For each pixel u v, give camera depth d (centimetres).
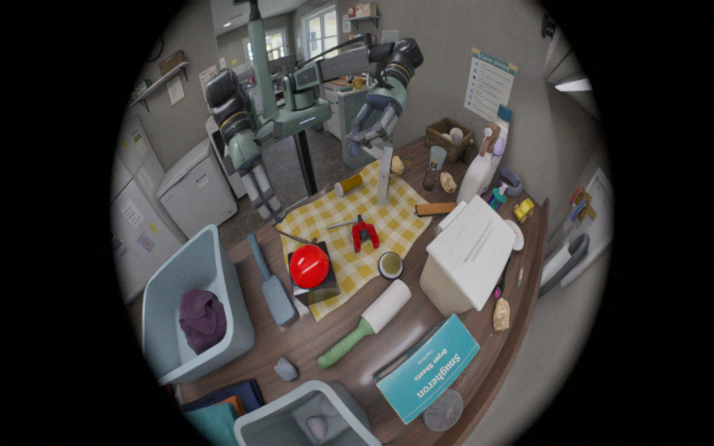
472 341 21.3
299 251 31.5
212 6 76.1
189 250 29.2
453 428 15.5
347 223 48.1
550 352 13.7
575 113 22.7
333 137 281.6
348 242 45.6
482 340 27.8
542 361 14.4
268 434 11.0
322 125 310.7
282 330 31.6
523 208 45.7
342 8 171.9
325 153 252.5
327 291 33.3
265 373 24.8
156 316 18.0
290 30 308.5
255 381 23.1
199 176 126.1
